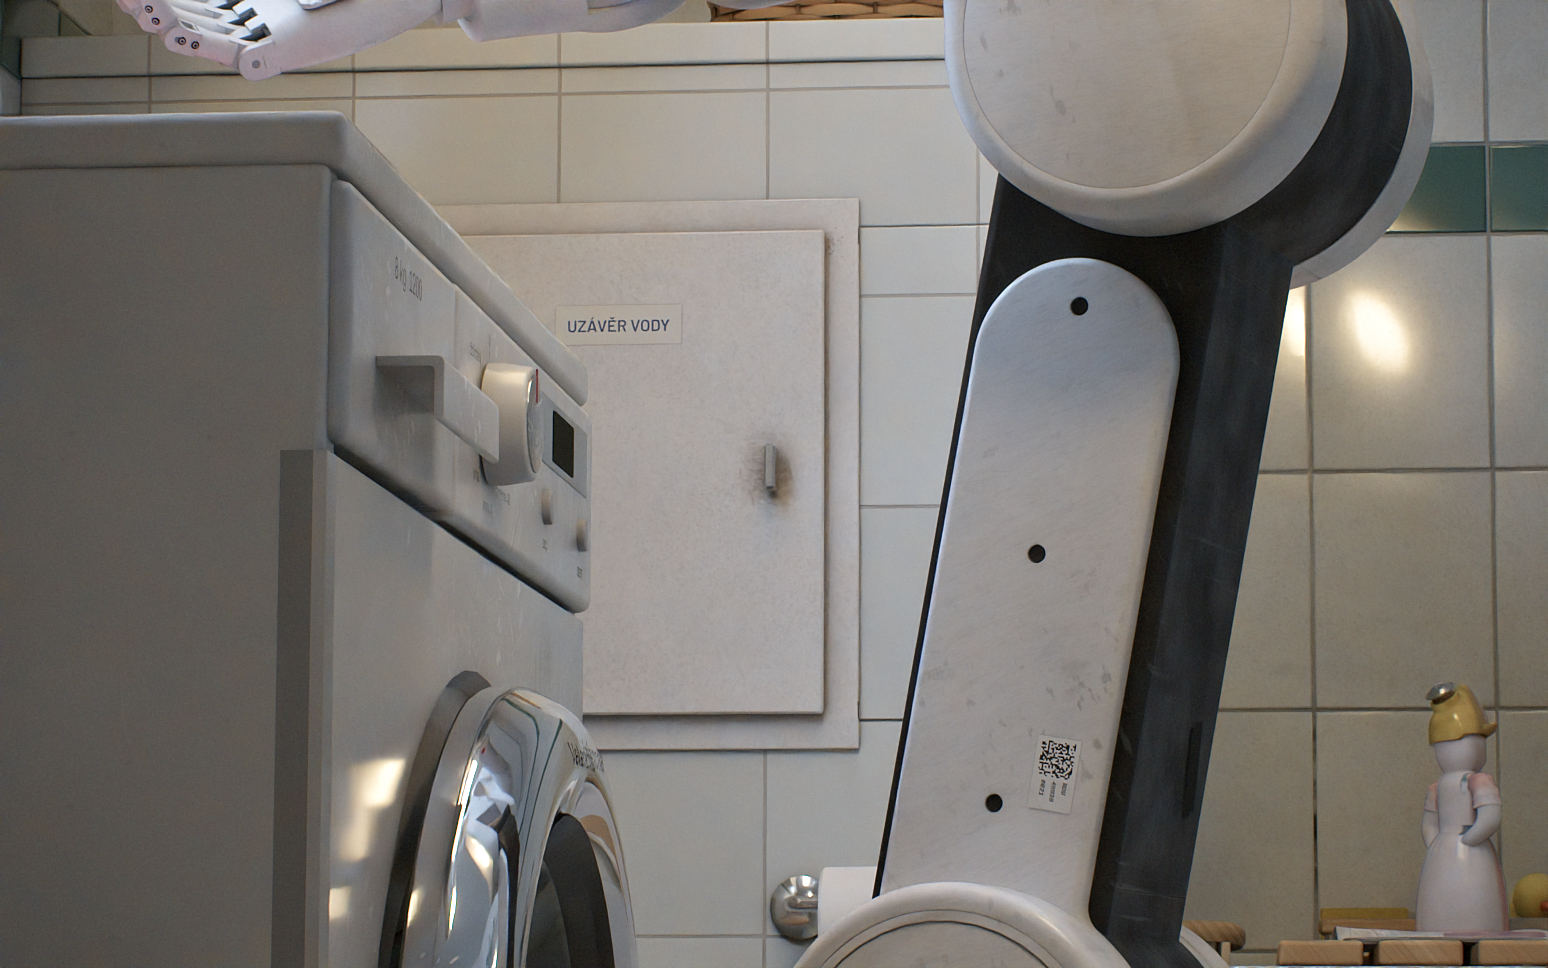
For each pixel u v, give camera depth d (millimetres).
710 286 3160
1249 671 3788
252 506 1598
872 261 3163
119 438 1607
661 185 3187
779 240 3159
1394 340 3811
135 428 1607
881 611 3130
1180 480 1769
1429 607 3778
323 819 1581
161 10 1967
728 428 3145
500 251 3179
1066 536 1769
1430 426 3799
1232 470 1828
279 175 1613
